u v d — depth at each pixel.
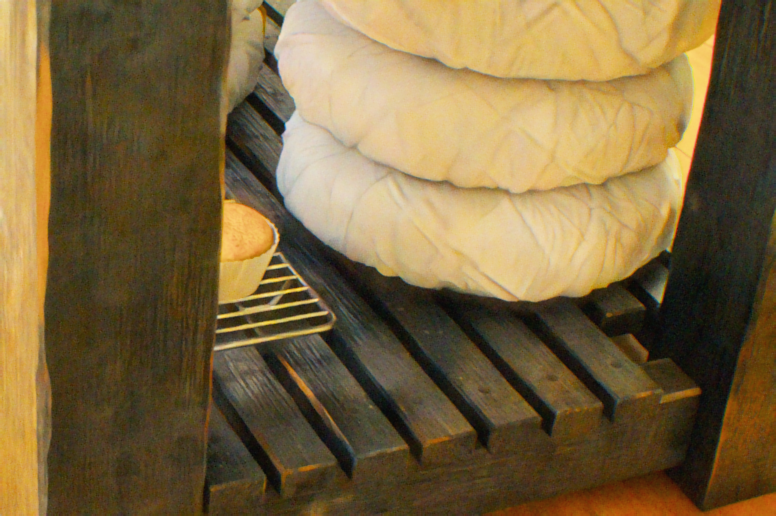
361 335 0.996
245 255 0.962
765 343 0.949
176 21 0.711
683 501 1.024
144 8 0.703
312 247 1.081
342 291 1.037
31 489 0.843
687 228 0.981
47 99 0.713
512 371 0.973
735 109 0.917
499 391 0.949
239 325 1.029
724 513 1.014
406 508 0.953
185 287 0.788
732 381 0.962
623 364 0.973
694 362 0.996
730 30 0.908
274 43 1.357
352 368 0.984
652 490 1.034
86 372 0.795
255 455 0.920
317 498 0.925
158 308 0.789
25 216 0.765
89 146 0.730
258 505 0.913
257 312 1.015
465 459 0.948
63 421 0.806
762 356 0.953
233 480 0.879
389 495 0.943
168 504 0.858
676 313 1.007
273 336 0.954
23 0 0.708
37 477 0.825
